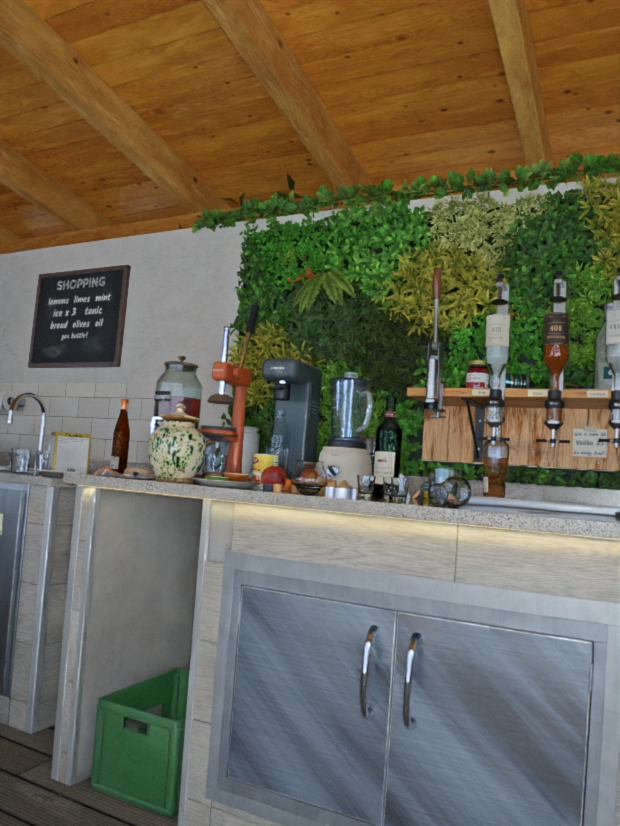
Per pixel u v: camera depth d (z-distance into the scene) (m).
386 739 1.463
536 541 1.373
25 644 2.242
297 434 2.115
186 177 3.041
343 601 1.564
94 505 1.932
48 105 2.747
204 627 1.713
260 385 2.668
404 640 1.472
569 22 1.977
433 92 2.371
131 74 2.490
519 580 1.379
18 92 2.678
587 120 2.390
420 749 1.427
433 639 1.443
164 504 2.231
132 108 2.696
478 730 1.377
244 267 2.770
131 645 2.093
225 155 2.944
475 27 2.053
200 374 2.848
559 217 2.211
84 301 3.192
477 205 2.379
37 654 2.211
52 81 2.344
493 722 1.366
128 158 2.782
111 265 3.162
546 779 1.306
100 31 2.285
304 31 2.171
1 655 2.258
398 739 1.451
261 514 1.675
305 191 3.149
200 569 1.737
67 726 1.886
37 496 2.293
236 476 1.820
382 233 2.474
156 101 2.632
